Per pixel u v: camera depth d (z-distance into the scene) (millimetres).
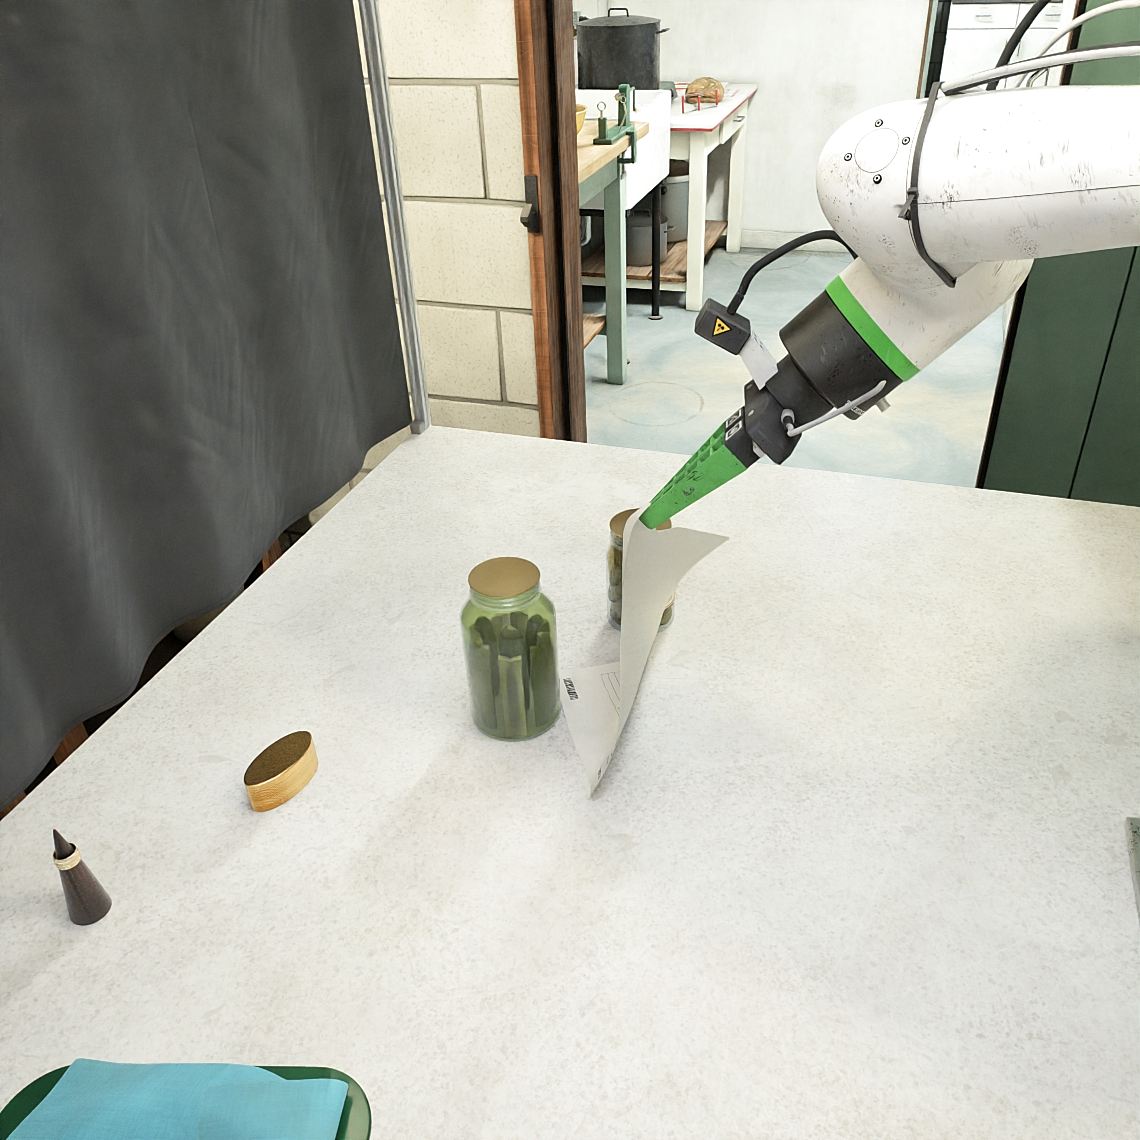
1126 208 575
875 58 4493
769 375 843
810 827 907
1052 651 1104
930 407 3426
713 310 818
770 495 1419
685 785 957
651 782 962
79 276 980
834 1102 699
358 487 1488
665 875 869
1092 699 1036
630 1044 741
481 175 1841
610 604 1212
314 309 1351
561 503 1424
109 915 856
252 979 799
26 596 973
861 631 1148
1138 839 866
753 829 908
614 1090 712
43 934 843
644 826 916
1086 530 1309
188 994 790
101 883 885
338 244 1416
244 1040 755
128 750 1028
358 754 1010
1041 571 1235
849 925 819
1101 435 1597
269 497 1341
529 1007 769
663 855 887
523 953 809
